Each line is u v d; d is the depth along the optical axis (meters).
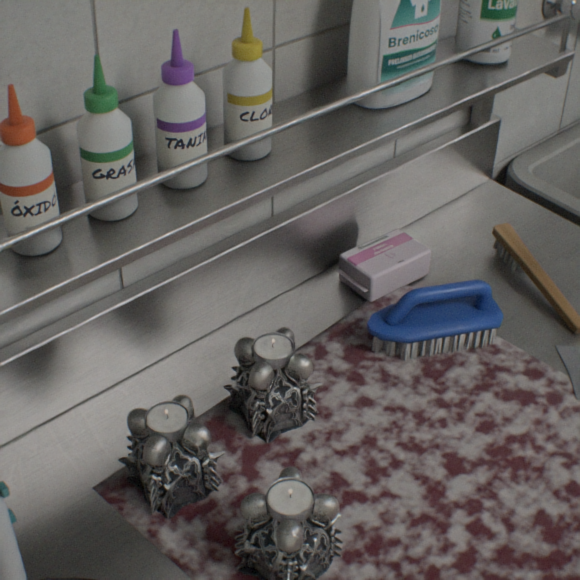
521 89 1.260
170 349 0.977
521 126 1.309
